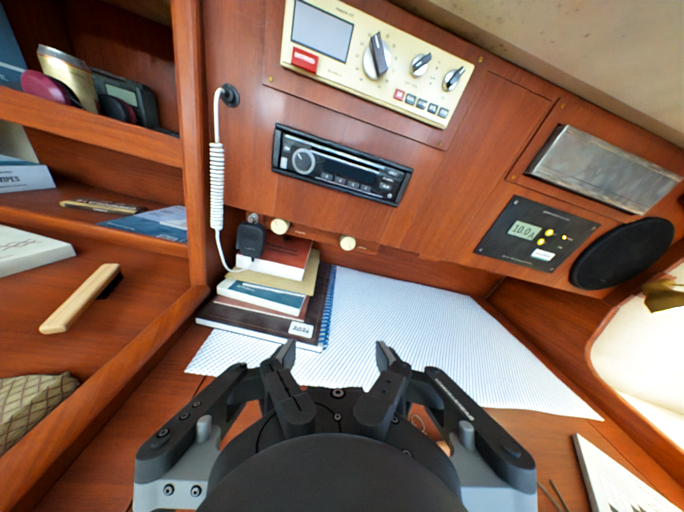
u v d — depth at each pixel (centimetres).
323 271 62.8
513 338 62.6
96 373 21.2
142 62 50.1
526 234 39.2
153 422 23.2
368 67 23.9
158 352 28.6
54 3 43.7
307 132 29.1
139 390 25.5
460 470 6.2
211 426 7.7
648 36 19.4
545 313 62.3
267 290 42.8
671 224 38.7
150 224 52.7
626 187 33.8
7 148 62.4
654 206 37.3
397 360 12.1
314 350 37.6
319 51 23.5
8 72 38.7
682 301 36.6
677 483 34.8
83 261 37.1
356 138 29.7
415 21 23.4
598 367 52.7
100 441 20.8
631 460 36.3
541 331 62.0
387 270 76.1
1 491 13.9
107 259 39.3
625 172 32.4
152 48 48.8
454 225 38.1
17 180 51.4
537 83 27.2
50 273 32.9
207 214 33.2
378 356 14.8
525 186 34.2
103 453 20.2
